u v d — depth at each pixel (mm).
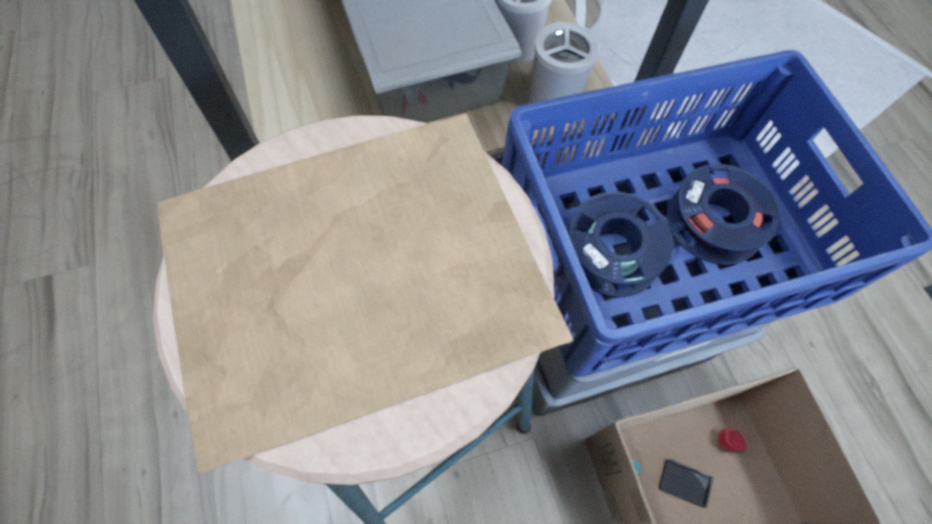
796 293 581
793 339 1069
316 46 1103
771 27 1445
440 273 424
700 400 857
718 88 704
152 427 990
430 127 485
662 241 694
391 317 409
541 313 411
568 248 559
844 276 559
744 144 813
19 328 1069
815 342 1067
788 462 918
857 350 1060
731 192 733
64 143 1267
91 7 1467
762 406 955
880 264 557
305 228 441
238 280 421
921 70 1379
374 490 947
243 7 1152
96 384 1023
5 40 1413
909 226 588
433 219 445
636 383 1001
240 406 379
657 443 976
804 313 1093
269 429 372
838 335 1073
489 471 962
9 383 1022
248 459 369
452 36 912
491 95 1049
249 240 436
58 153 1254
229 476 955
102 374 1031
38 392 1015
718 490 942
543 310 412
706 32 1432
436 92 1051
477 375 391
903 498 942
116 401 1009
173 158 1249
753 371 1041
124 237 1159
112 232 1164
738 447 938
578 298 555
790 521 920
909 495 945
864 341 1068
